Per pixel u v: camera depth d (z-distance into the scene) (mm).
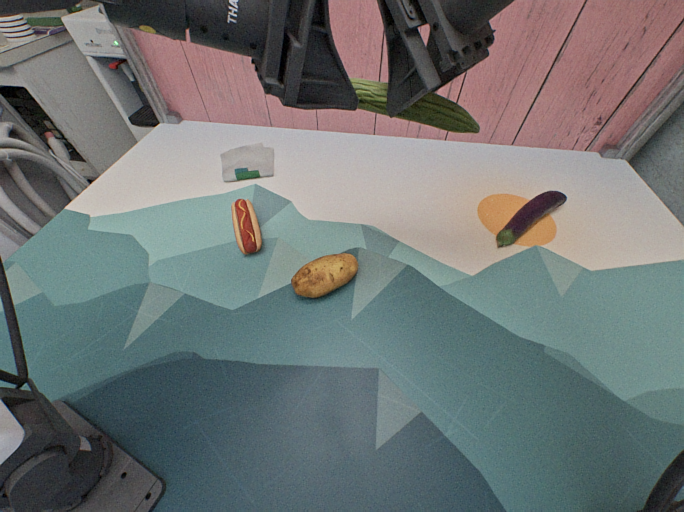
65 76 1036
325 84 265
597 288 495
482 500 316
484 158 748
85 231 568
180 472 329
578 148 771
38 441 233
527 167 724
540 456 342
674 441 353
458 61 250
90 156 1158
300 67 230
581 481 328
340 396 382
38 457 235
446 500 316
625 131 722
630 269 522
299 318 453
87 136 1137
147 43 710
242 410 370
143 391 383
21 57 899
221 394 382
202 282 494
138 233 566
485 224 592
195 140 790
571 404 378
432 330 443
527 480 328
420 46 253
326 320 452
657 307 472
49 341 425
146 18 192
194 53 713
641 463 339
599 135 738
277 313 458
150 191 649
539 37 600
